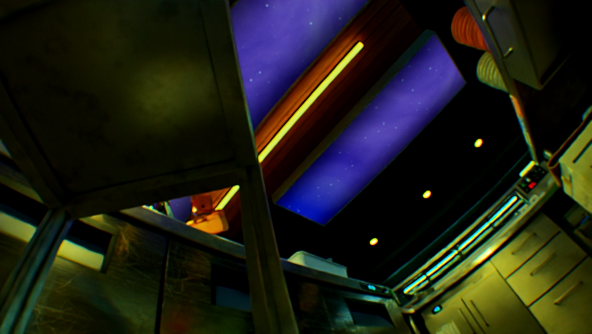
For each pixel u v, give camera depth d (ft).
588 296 3.497
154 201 1.488
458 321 5.137
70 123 1.206
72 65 1.060
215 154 1.566
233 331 2.026
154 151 1.448
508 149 14.428
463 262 6.371
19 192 1.461
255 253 1.034
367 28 8.556
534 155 3.292
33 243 1.084
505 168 13.686
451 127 12.117
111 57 1.108
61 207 1.322
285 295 0.877
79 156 1.321
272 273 0.954
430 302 5.891
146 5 1.034
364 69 9.395
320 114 9.989
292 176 10.480
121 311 1.506
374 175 11.148
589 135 2.067
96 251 1.764
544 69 1.936
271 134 9.942
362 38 8.722
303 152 10.738
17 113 1.053
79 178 1.391
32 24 0.887
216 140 1.519
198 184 1.504
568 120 3.228
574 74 2.719
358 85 9.698
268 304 0.873
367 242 15.450
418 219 15.578
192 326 1.812
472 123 12.355
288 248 13.920
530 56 1.769
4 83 0.965
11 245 1.204
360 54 9.038
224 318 2.073
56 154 1.266
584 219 4.210
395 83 8.981
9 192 1.492
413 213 15.074
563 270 4.075
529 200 5.630
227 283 2.576
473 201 14.438
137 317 1.559
